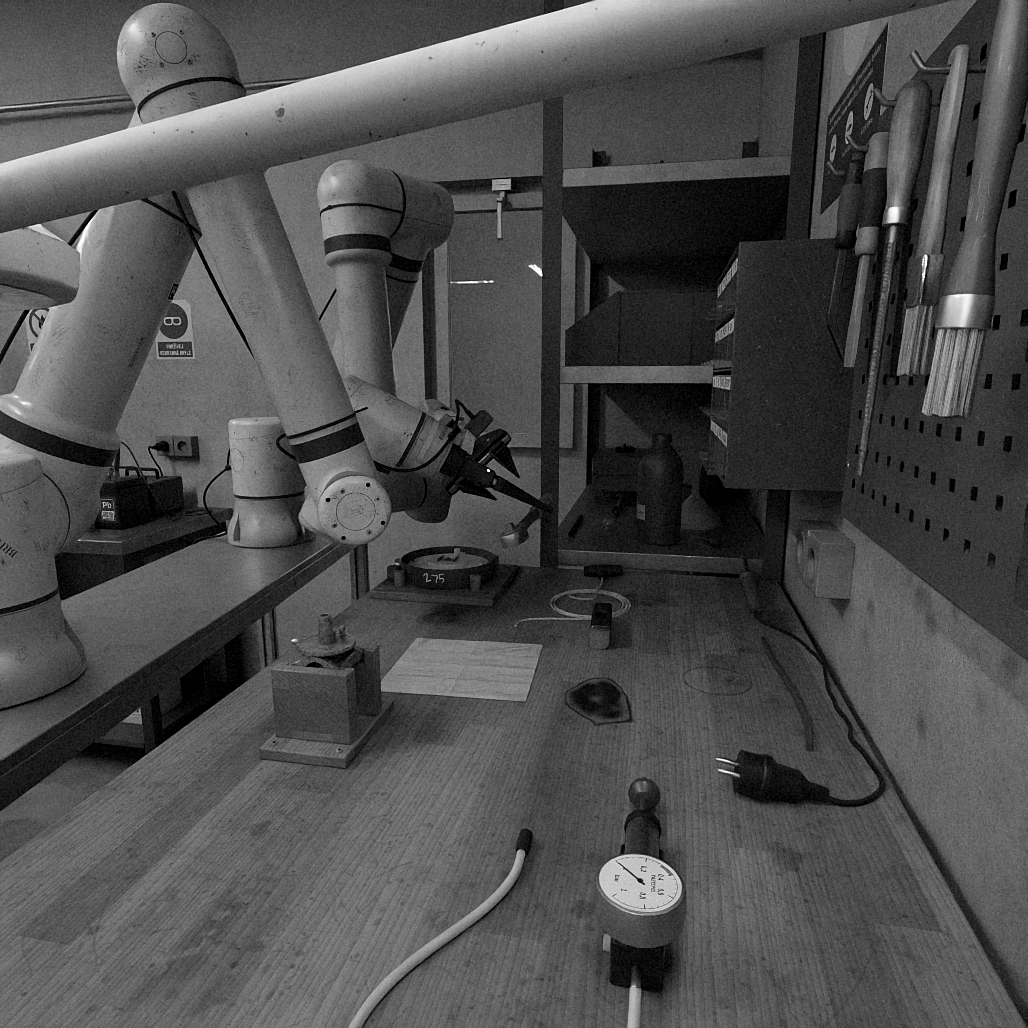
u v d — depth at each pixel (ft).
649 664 2.942
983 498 1.539
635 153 6.665
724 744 2.303
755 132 6.428
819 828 1.875
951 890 1.772
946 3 2.038
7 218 0.518
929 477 1.851
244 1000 1.360
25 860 1.754
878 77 2.673
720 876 1.695
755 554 4.359
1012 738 1.505
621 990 1.381
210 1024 1.309
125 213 3.045
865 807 1.966
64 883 1.674
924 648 2.010
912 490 1.970
